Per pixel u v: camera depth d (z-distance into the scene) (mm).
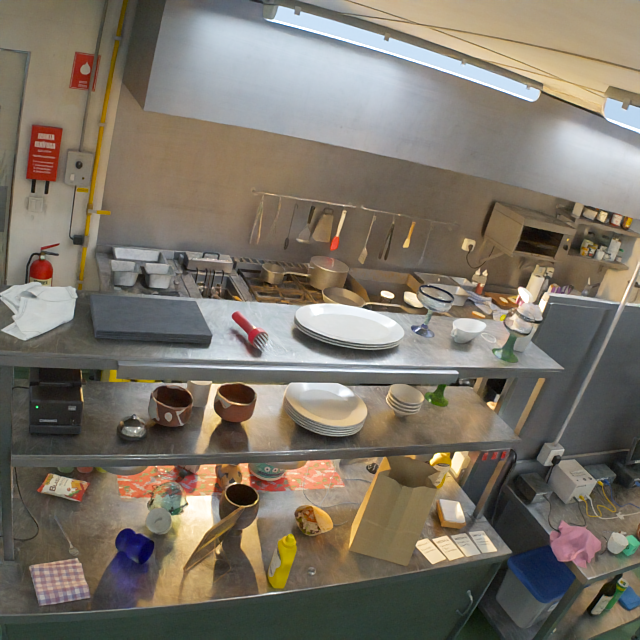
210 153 3764
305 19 2031
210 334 1590
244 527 1942
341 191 4234
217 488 2175
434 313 4338
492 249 4929
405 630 2329
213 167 3815
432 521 2313
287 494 2248
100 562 1732
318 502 2253
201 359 1522
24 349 1342
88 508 1911
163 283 3512
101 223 3714
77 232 3684
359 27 2113
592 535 2324
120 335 1492
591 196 3773
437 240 4745
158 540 1879
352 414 1969
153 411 1697
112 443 1600
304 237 4303
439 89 3022
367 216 4409
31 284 1586
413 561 2090
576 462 2751
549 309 2245
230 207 3990
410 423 2097
